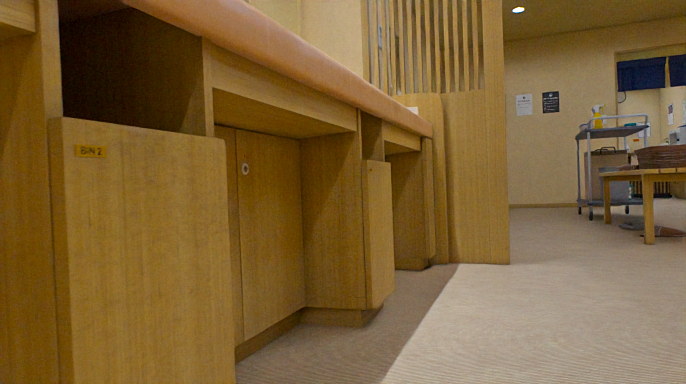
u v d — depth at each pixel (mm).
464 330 1223
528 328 1219
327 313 1315
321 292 1307
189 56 641
